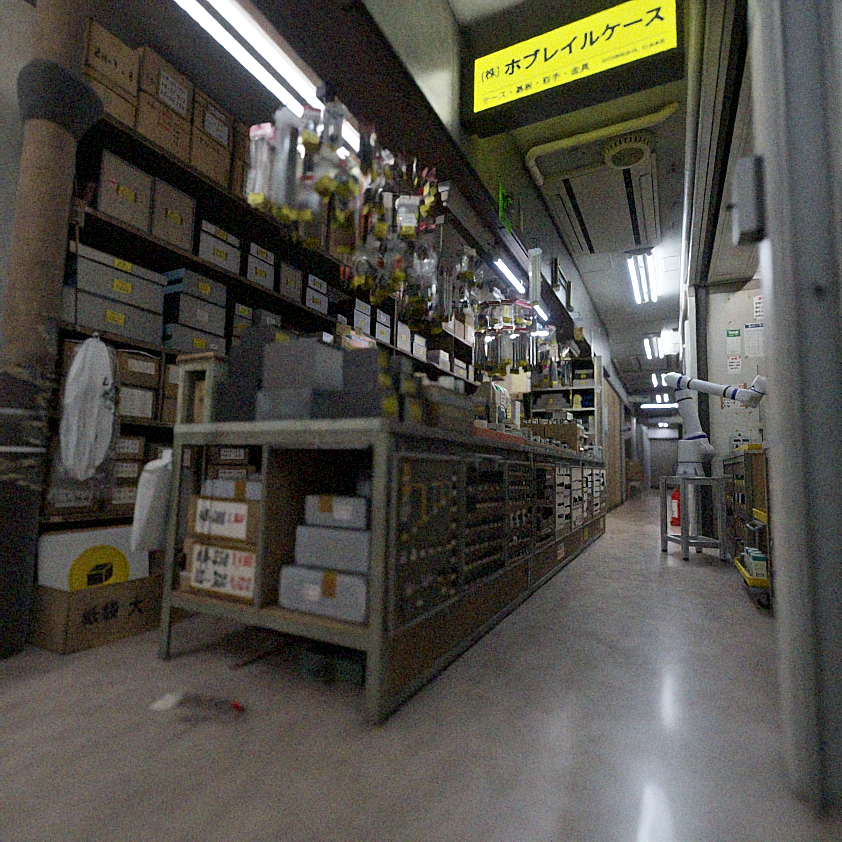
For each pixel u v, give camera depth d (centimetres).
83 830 82.8
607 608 224.8
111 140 208.5
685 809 91.5
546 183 315.7
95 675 142.3
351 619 129.0
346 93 174.2
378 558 121.8
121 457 198.6
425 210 219.2
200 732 113.6
